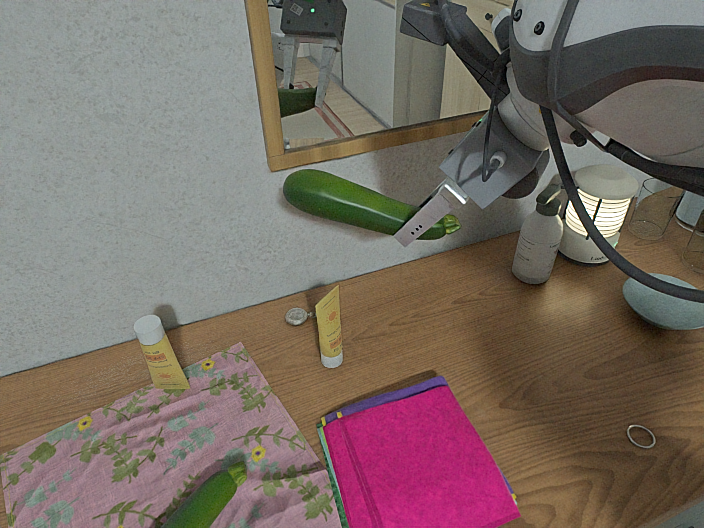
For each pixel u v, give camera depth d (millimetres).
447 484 533
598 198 783
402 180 788
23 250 621
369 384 674
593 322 755
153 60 553
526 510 540
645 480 564
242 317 777
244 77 602
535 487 560
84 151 581
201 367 700
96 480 574
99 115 565
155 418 637
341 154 692
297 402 653
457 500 524
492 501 526
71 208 613
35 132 550
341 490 546
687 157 284
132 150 601
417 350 719
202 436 616
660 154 289
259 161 674
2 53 498
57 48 513
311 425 626
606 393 655
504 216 932
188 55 564
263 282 800
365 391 665
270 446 603
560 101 253
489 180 426
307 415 638
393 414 601
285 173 700
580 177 799
